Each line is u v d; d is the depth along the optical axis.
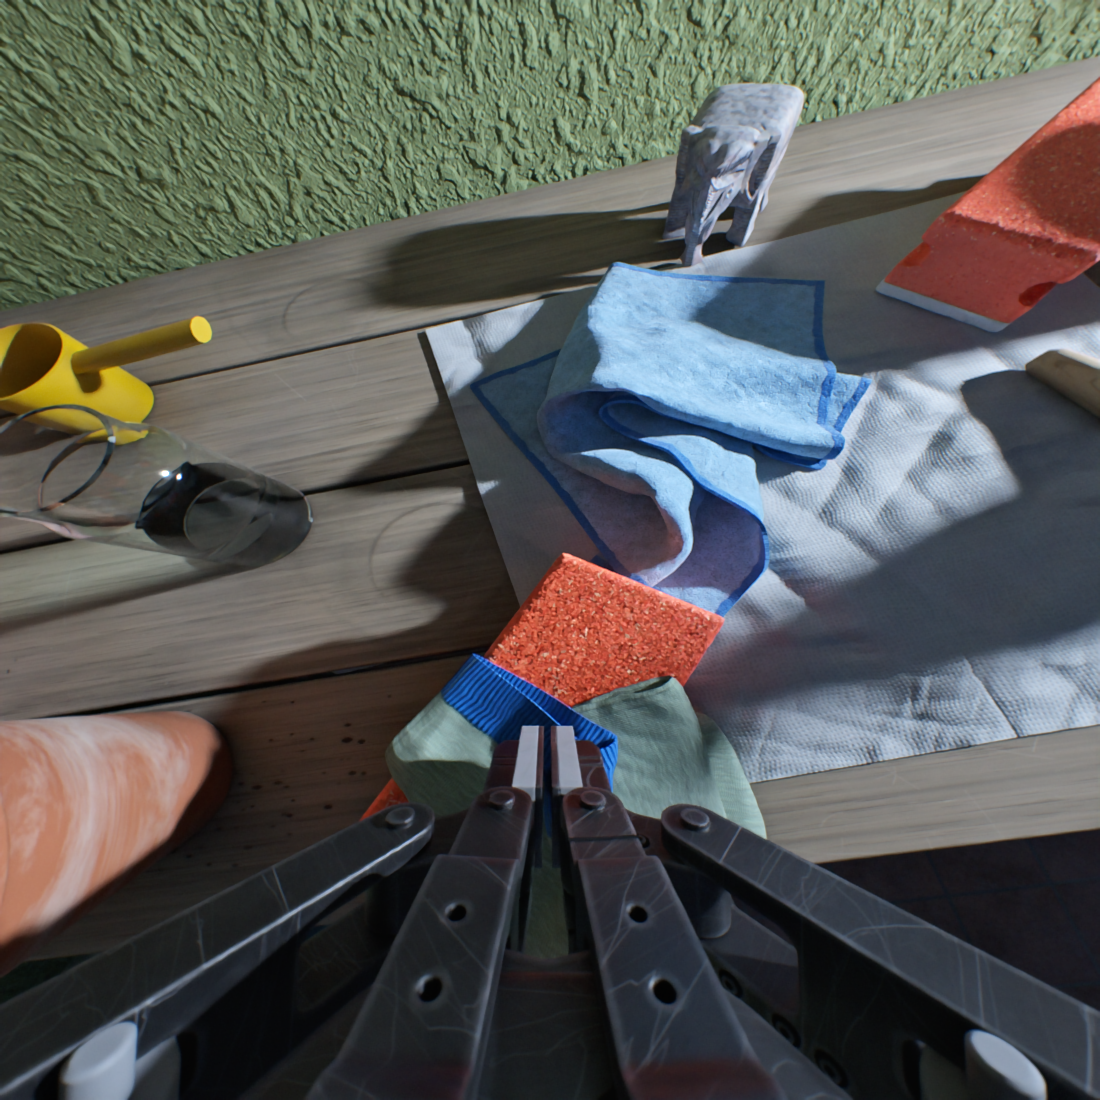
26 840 0.111
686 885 0.067
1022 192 0.180
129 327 0.286
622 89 0.247
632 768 0.127
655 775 0.129
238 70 0.213
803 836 0.160
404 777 0.129
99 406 0.235
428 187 0.282
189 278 0.294
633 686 0.136
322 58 0.214
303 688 0.199
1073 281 0.214
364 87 0.227
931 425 0.200
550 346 0.239
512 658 0.146
